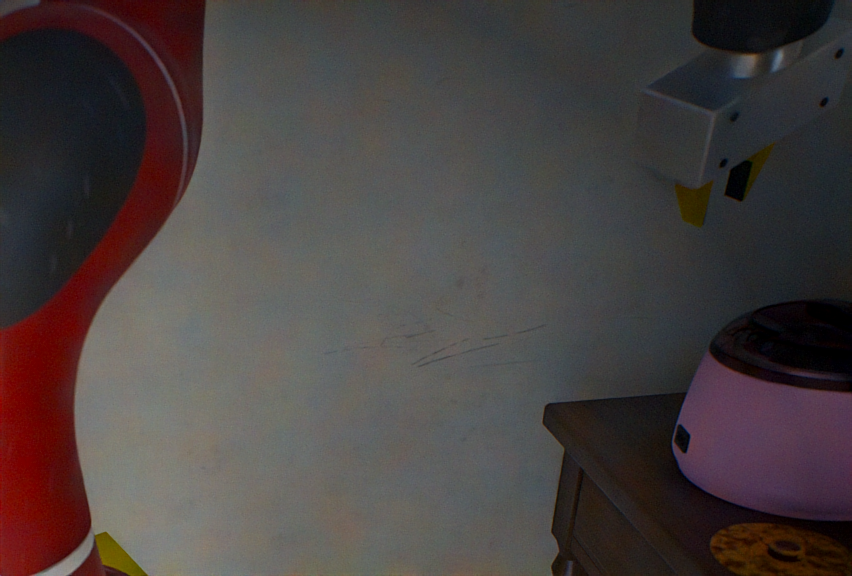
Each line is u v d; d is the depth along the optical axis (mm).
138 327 852
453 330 853
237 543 991
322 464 935
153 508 966
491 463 934
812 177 774
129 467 938
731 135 564
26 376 428
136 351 866
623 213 792
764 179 775
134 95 401
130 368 875
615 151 763
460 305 839
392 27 712
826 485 580
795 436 577
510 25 711
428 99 741
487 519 973
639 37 715
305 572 1013
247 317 846
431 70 729
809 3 507
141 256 814
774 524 600
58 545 515
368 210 791
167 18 510
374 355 867
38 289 400
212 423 909
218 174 774
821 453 573
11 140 369
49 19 398
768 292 831
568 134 755
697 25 551
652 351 864
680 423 669
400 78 732
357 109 745
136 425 910
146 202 430
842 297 833
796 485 589
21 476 467
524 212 791
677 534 603
